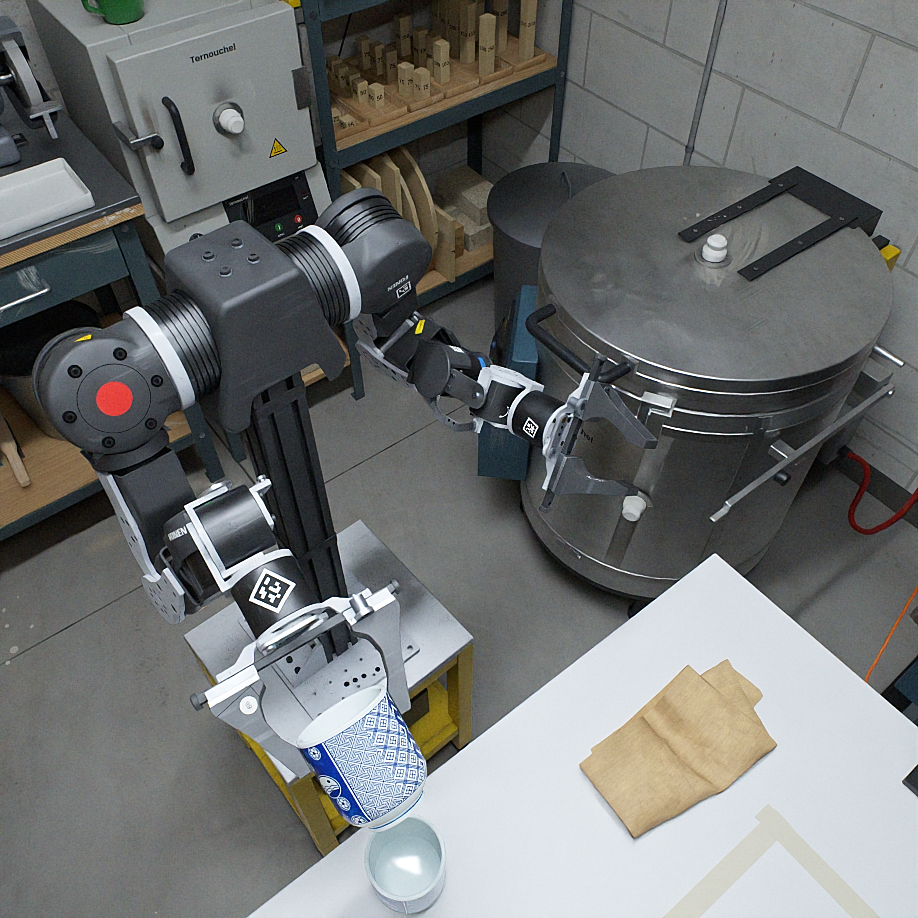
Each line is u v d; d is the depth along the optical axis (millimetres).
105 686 1811
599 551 1727
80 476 1929
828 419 1452
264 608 625
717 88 1912
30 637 1888
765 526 1664
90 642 1879
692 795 863
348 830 1617
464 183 2600
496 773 898
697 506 1527
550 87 2363
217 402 793
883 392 1429
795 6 1670
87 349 696
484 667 1831
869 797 878
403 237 824
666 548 1641
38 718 1767
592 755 883
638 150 2204
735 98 1886
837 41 1635
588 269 1446
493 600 1938
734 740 893
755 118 1869
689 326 1349
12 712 1776
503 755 910
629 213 1550
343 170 2086
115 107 1527
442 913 812
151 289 1688
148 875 1569
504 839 855
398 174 2099
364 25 2241
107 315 2290
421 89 2056
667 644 992
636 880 829
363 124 1999
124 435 729
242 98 1598
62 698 1795
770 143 1868
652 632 1003
